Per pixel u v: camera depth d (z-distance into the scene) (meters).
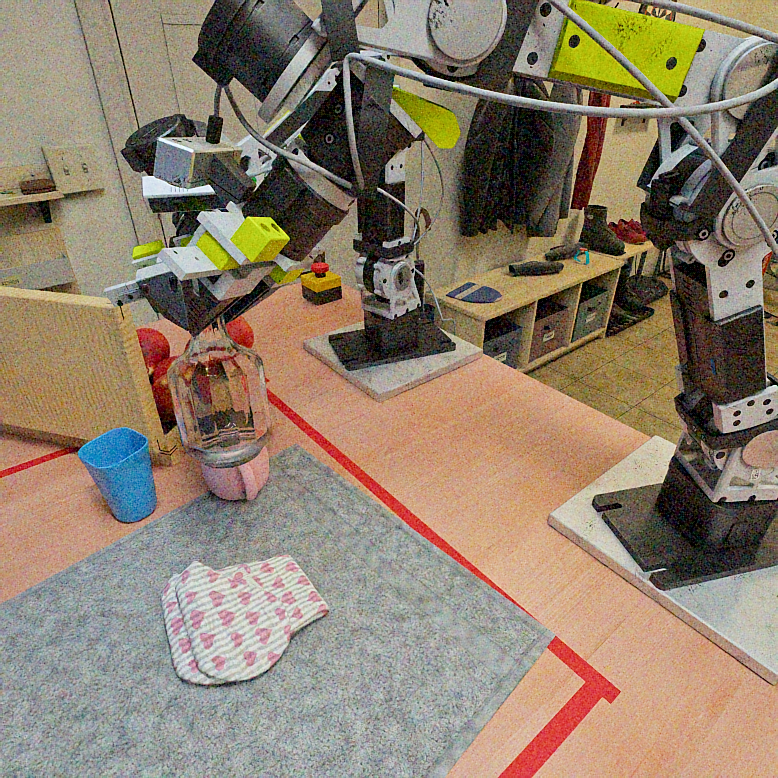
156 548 0.578
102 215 1.477
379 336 0.896
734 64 0.302
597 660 0.467
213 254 0.328
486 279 2.544
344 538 0.586
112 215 1.493
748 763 0.395
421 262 2.212
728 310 0.398
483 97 0.240
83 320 0.582
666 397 2.459
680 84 0.309
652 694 0.441
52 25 1.241
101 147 1.407
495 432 0.757
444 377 0.891
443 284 2.503
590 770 0.394
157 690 0.445
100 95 1.344
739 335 0.405
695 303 0.423
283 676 0.454
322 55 0.300
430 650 0.473
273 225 0.338
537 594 0.526
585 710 0.430
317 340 0.979
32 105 1.280
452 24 0.284
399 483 0.668
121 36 1.333
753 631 0.469
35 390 0.666
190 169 0.327
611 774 0.391
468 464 0.698
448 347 0.928
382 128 0.312
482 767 0.397
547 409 0.805
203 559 0.564
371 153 0.321
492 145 2.030
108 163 1.433
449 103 2.077
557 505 0.631
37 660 0.469
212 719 0.425
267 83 0.310
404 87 1.918
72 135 1.356
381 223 0.795
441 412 0.802
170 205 0.483
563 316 2.639
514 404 0.818
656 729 0.417
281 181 0.334
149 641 0.484
